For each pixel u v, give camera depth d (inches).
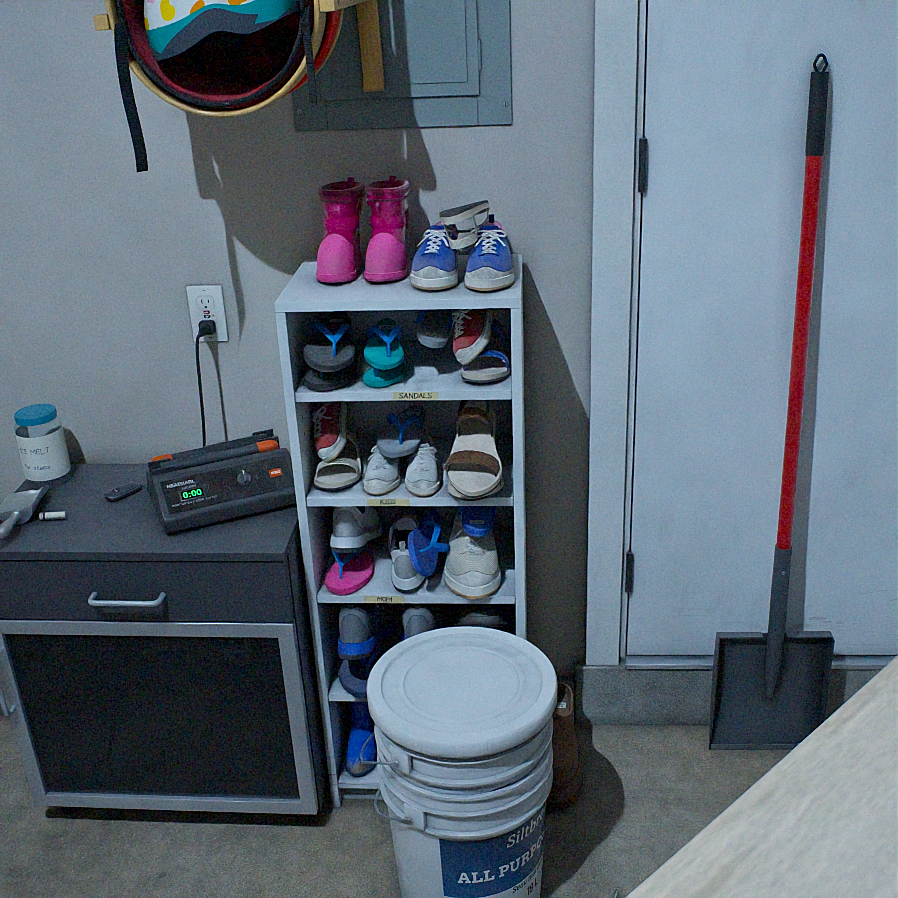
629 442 85.18
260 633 77.08
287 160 77.66
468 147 76.39
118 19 62.34
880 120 73.56
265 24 60.10
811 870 35.42
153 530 77.45
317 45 62.21
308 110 75.85
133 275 82.19
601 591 90.72
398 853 75.35
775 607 86.11
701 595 90.81
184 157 78.06
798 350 78.50
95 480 85.24
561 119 75.11
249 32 59.95
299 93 75.39
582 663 94.28
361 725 89.14
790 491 82.48
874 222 76.57
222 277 81.78
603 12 71.44
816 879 35.07
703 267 78.88
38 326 84.53
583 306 80.79
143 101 76.53
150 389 86.20
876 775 39.30
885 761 39.94
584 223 78.13
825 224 76.89
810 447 84.37
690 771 90.38
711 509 87.29
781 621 86.37
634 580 90.63
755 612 91.16
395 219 73.18
